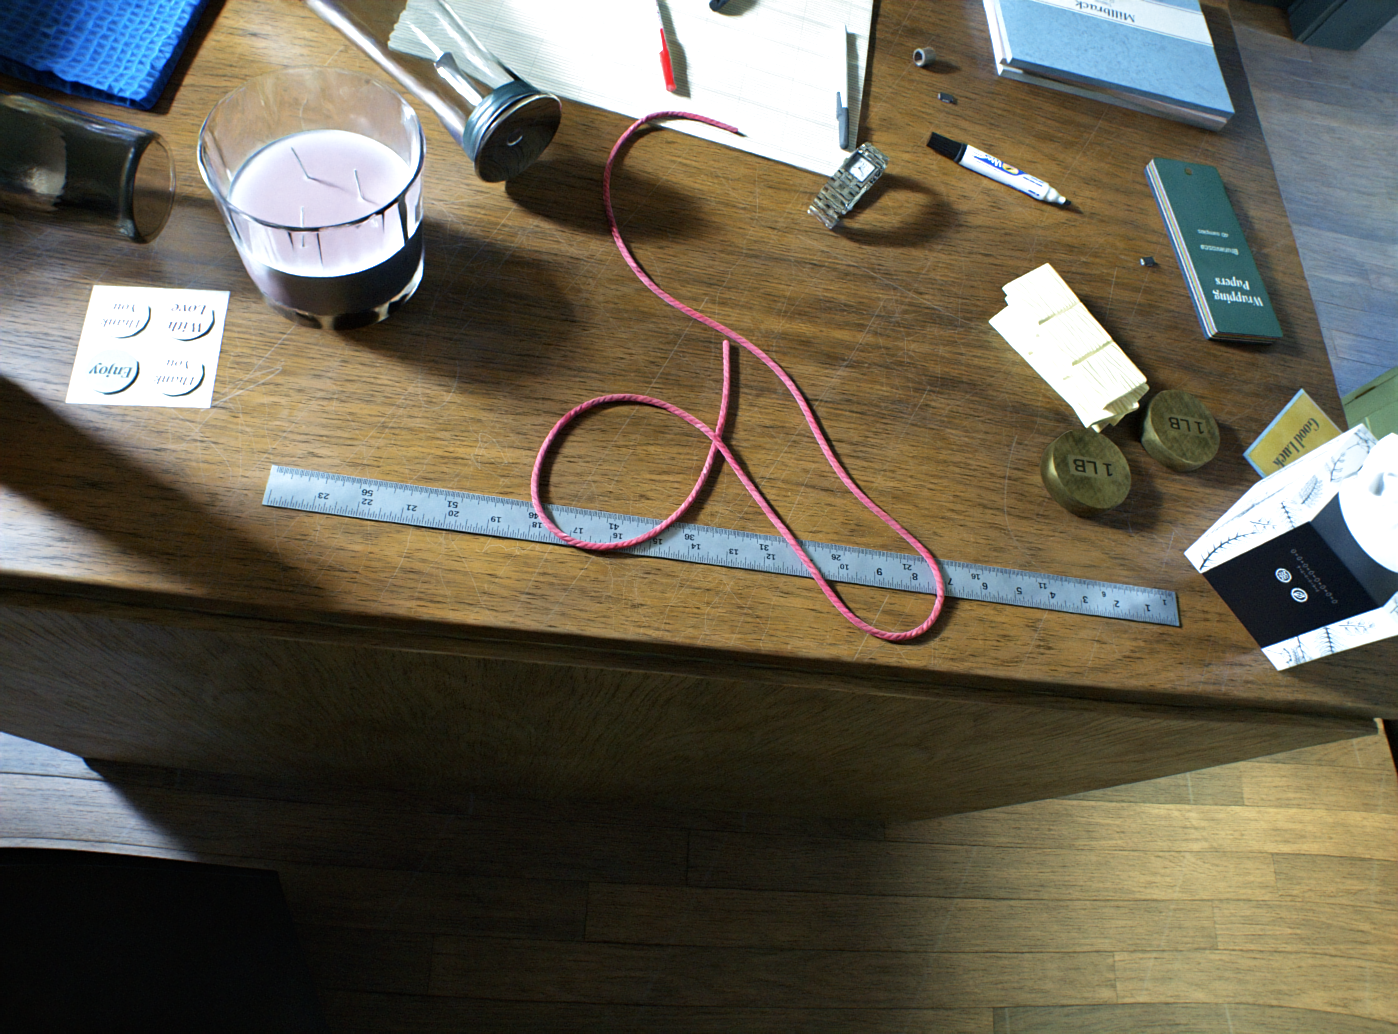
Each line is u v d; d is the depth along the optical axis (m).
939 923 1.431
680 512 0.582
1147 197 0.806
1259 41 2.592
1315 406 0.751
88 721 0.915
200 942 0.816
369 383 0.576
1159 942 1.493
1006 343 0.702
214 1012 0.783
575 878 1.344
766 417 0.630
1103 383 0.674
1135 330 0.738
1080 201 0.782
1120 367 0.684
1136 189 0.806
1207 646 0.637
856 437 0.639
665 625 0.557
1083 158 0.806
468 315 0.610
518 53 0.703
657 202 0.680
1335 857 1.626
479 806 1.353
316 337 0.580
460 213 0.639
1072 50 0.828
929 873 1.458
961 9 0.852
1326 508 0.571
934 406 0.664
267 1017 0.937
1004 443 0.665
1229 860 1.578
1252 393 0.742
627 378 0.618
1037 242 0.751
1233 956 1.512
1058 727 0.680
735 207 0.695
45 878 0.569
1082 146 0.812
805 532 0.602
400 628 0.546
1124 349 0.727
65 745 1.135
